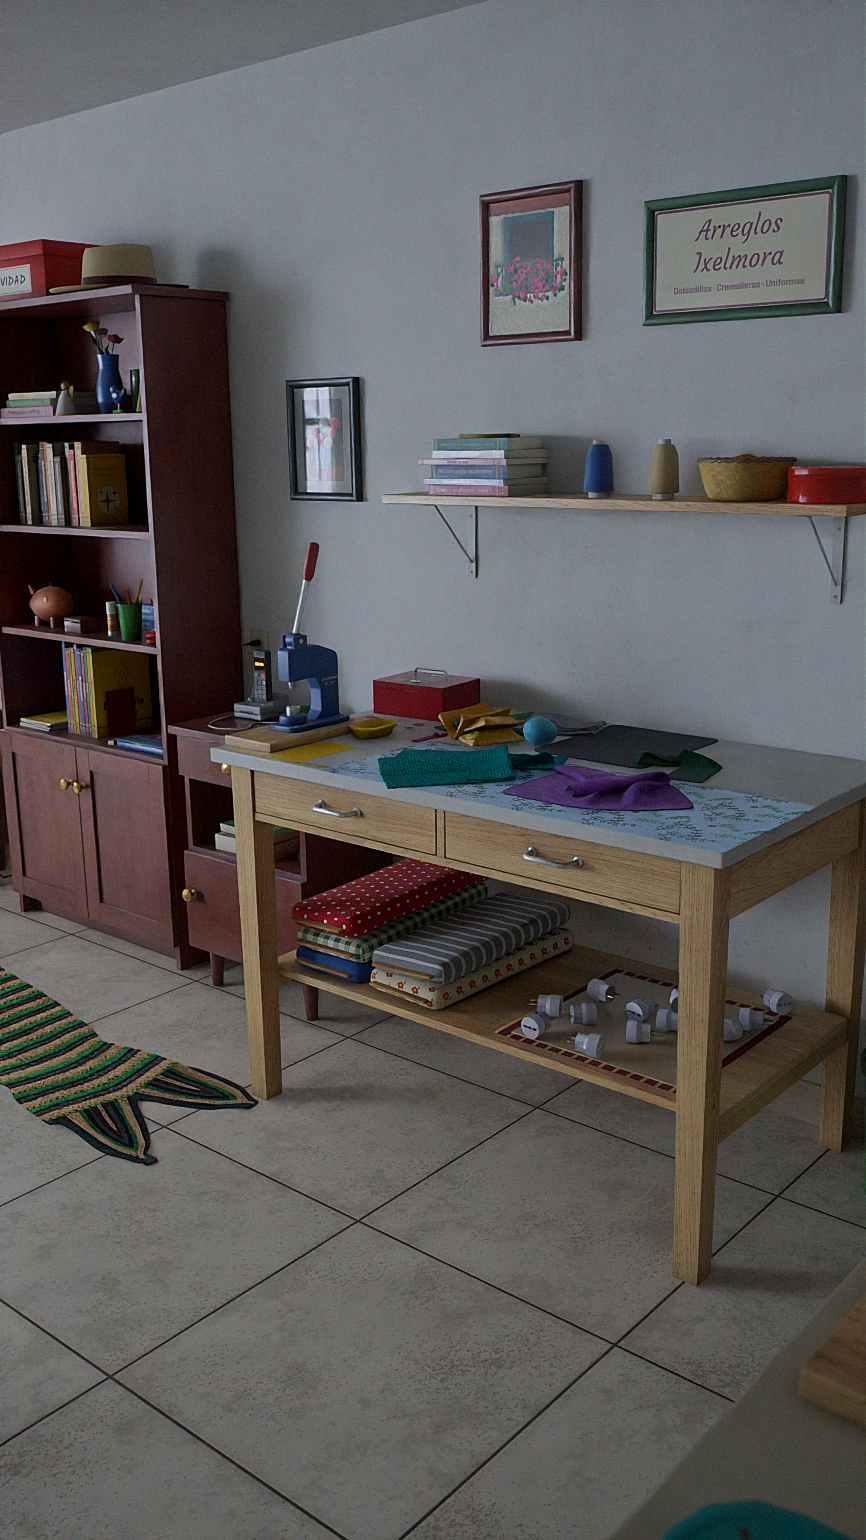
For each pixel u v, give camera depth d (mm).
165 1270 2415
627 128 2734
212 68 3384
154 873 3749
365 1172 2728
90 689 3898
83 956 3889
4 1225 2560
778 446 2657
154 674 4042
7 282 3702
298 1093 3060
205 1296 2340
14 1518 1857
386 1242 2489
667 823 2255
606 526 2948
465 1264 2419
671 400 2788
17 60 3272
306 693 3660
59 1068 3186
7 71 3368
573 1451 1967
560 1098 3017
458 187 3028
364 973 2885
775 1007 2694
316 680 2952
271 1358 2179
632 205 2760
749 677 2794
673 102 2659
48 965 3827
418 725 3033
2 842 4625
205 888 3535
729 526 2758
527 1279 2373
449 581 3263
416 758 2657
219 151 3486
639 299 2791
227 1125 2923
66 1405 2077
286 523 3586
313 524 3522
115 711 3947
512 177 2932
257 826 2880
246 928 2953
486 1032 2654
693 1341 2202
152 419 3435
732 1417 757
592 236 2833
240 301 3540
